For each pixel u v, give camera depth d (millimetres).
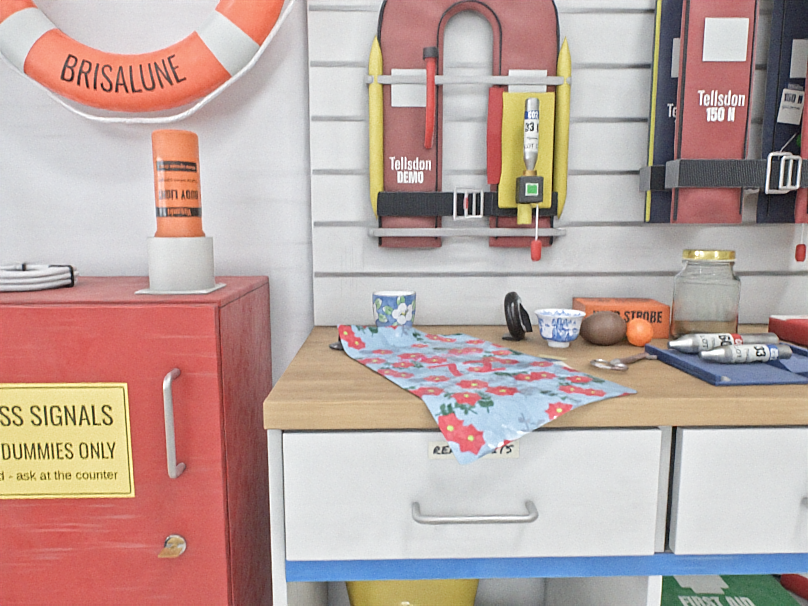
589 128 1137
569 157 1143
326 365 863
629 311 1051
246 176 1161
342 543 719
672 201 990
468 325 1186
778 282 1189
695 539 731
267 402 692
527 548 726
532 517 682
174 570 866
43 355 817
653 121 1066
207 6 1115
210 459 844
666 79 1051
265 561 1132
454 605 1058
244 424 970
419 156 1094
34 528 851
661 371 829
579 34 1112
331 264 1159
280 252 1183
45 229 1165
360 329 984
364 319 1176
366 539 719
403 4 1059
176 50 1017
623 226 1165
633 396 713
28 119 1135
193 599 873
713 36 937
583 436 708
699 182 964
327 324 1176
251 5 1005
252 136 1151
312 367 851
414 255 1161
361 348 948
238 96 1140
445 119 1126
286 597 748
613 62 1121
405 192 1098
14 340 813
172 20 1117
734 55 941
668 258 1176
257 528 1064
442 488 712
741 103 956
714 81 949
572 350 961
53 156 1146
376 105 1075
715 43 938
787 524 731
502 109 1074
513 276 1173
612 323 976
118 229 1168
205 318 816
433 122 1038
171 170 880
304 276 1191
